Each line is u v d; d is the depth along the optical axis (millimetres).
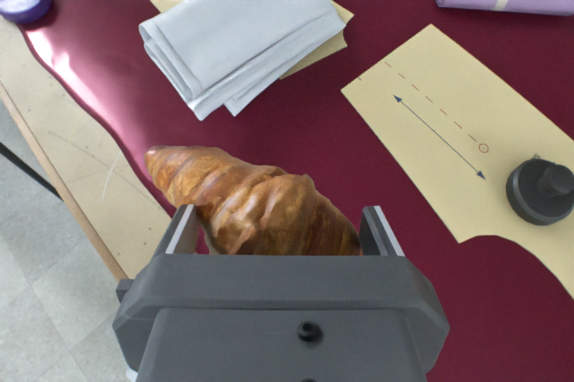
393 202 414
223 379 97
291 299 120
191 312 117
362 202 417
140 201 433
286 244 185
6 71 519
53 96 495
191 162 204
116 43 520
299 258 137
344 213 413
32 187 1460
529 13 500
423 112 449
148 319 122
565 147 423
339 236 197
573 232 388
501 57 475
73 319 1269
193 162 204
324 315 117
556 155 421
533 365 346
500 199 406
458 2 484
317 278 128
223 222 188
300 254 191
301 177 200
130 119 471
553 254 381
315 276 129
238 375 99
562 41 480
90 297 1294
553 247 384
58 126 477
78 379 1197
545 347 351
